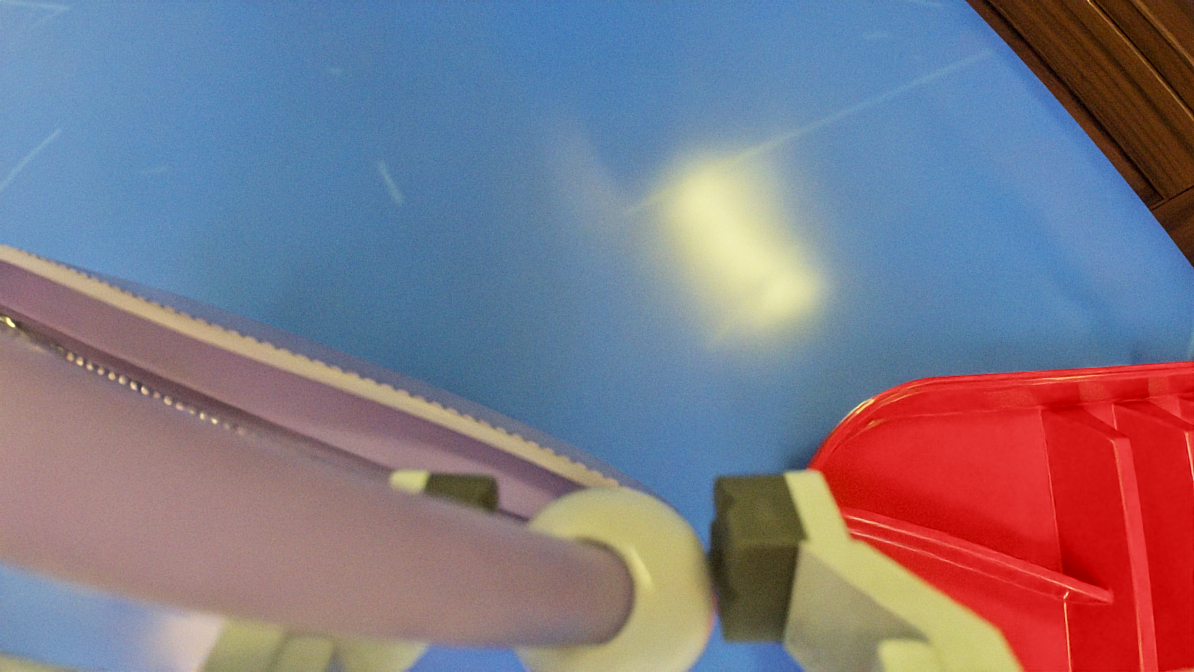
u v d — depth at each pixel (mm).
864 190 324
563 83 328
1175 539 264
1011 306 315
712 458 289
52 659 248
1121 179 339
